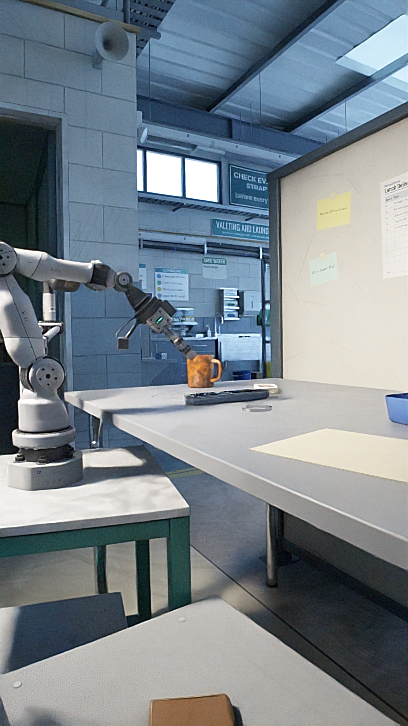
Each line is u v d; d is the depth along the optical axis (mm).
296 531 1678
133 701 512
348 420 769
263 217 6736
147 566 1169
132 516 713
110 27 2141
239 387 1339
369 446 577
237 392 1034
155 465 988
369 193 1326
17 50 2172
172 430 712
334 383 1485
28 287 5305
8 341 836
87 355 2402
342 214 1422
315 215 1530
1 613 1013
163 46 4941
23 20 2178
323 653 1221
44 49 2234
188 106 6285
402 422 719
